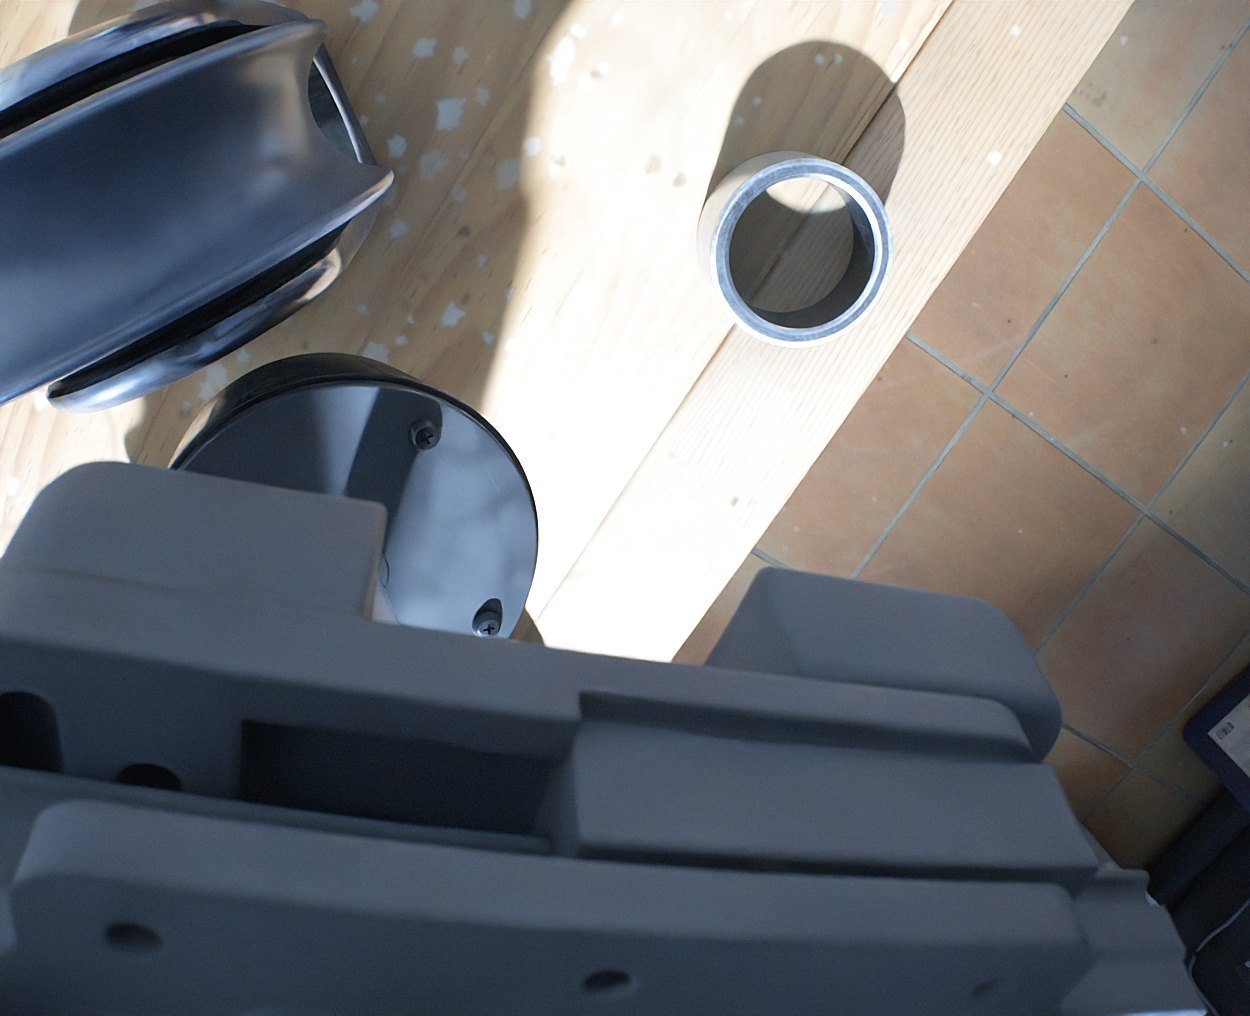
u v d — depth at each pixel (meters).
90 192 0.143
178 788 0.052
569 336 0.293
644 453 0.311
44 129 0.131
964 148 0.285
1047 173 1.164
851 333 0.303
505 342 0.291
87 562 0.051
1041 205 1.180
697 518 0.321
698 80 0.268
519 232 0.279
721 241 0.267
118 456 0.288
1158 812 1.636
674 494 0.317
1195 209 1.206
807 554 1.331
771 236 0.288
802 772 0.054
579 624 0.331
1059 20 0.272
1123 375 1.287
